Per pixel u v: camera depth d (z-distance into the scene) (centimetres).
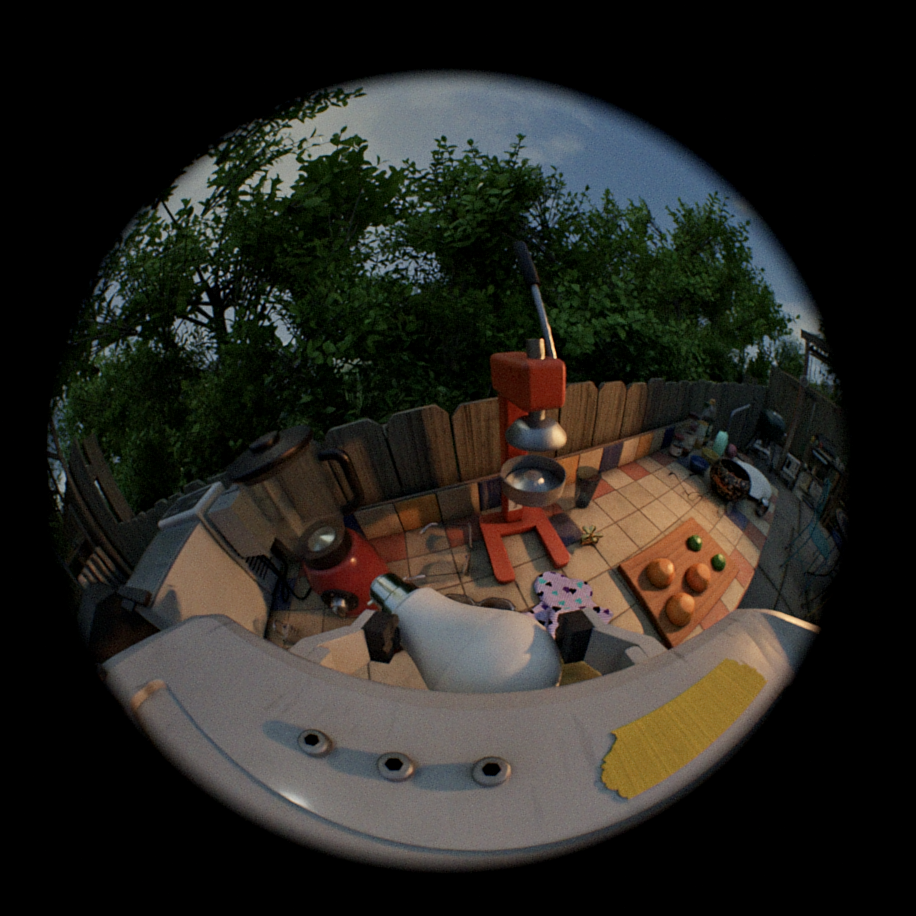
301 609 40.2
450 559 49.8
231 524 29.5
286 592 44.0
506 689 5.0
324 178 88.4
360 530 55.6
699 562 28.5
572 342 200.0
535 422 29.9
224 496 31.2
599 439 62.3
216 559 28.0
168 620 11.1
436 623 8.1
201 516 27.2
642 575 33.0
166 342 116.6
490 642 6.6
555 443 28.7
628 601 31.2
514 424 32.1
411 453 51.5
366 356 223.7
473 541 53.4
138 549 38.6
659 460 64.8
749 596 43.5
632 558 37.1
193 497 30.1
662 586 28.6
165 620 10.6
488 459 56.9
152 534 39.4
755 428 175.3
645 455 68.3
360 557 37.0
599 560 41.2
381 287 220.3
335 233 176.9
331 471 49.0
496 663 5.8
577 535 48.4
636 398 57.2
